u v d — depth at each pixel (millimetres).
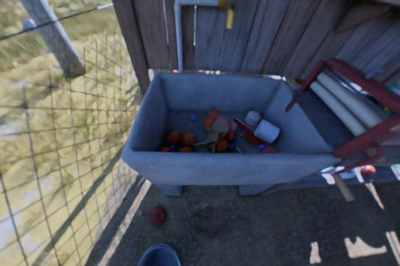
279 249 869
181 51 645
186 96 848
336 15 513
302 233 931
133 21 542
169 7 517
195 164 411
